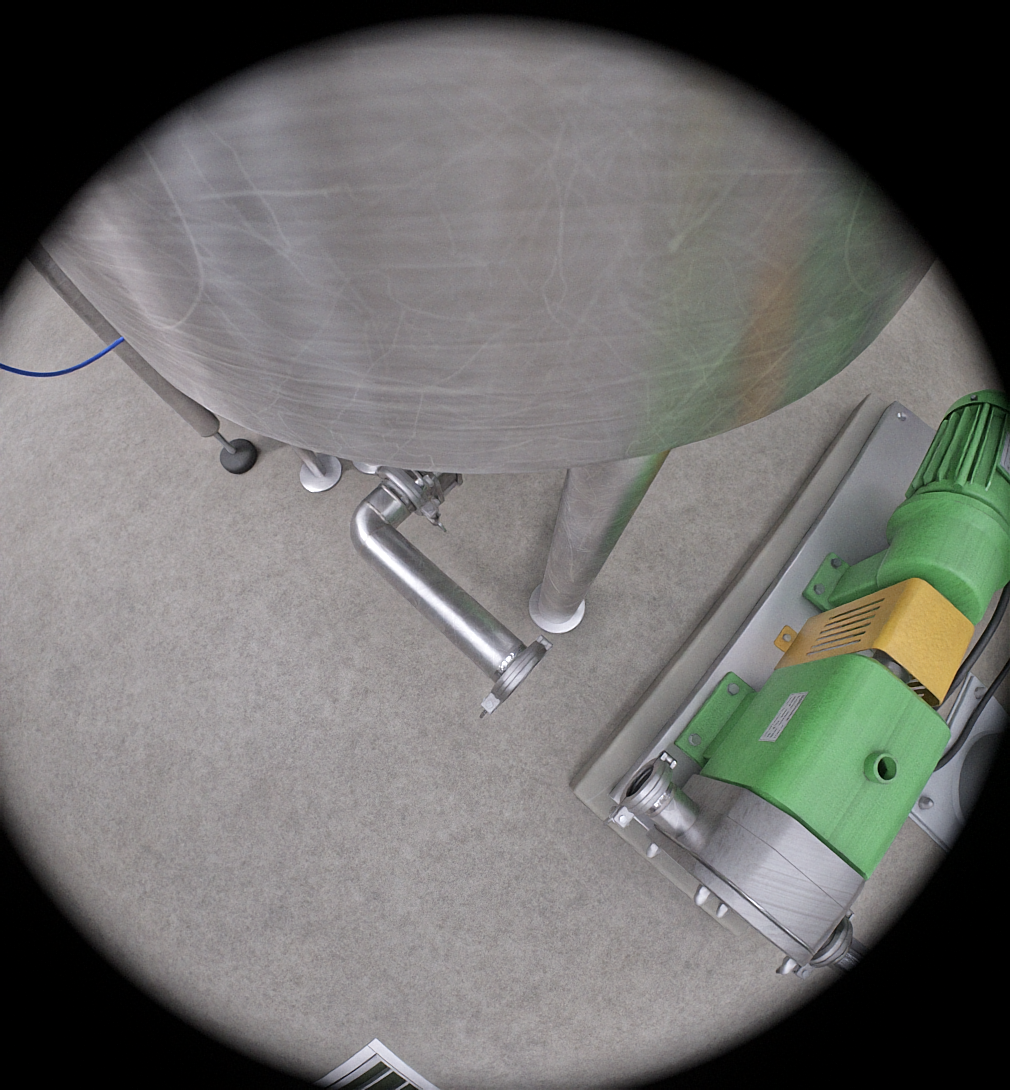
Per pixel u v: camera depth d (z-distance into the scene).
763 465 0.818
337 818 0.683
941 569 0.436
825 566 0.650
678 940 0.601
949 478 0.485
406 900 0.642
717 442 0.838
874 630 0.450
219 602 0.803
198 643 0.782
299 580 0.806
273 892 0.653
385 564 0.536
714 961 0.587
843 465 0.745
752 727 0.496
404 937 0.626
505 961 0.609
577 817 0.665
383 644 0.762
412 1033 0.581
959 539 0.435
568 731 0.703
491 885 0.643
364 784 0.697
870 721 0.383
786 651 0.629
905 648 0.418
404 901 0.642
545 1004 0.586
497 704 0.493
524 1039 0.571
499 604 0.770
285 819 0.686
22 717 0.757
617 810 0.464
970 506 0.433
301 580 0.805
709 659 0.664
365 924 0.634
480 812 0.675
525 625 0.757
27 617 0.819
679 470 0.825
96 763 0.726
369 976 0.610
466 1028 0.581
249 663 0.766
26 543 0.872
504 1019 0.582
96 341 1.037
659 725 0.641
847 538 0.675
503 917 0.628
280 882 0.658
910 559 0.463
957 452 0.498
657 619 0.746
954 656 0.411
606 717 0.706
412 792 0.690
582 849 0.651
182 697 0.754
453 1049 0.571
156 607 0.807
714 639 0.673
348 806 0.688
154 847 0.680
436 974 0.608
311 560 0.816
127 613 0.807
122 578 0.830
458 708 0.724
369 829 0.676
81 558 0.850
